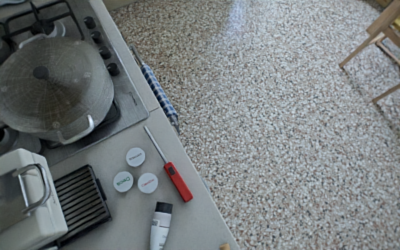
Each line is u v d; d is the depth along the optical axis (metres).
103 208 0.510
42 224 0.317
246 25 1.946
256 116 1.626
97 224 0.501
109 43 0.718
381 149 1.557
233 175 1.465
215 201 1.403
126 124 0.616
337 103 1.683
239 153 1.521
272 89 1.714
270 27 1.945
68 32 0.730
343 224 1.371
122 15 1.954
